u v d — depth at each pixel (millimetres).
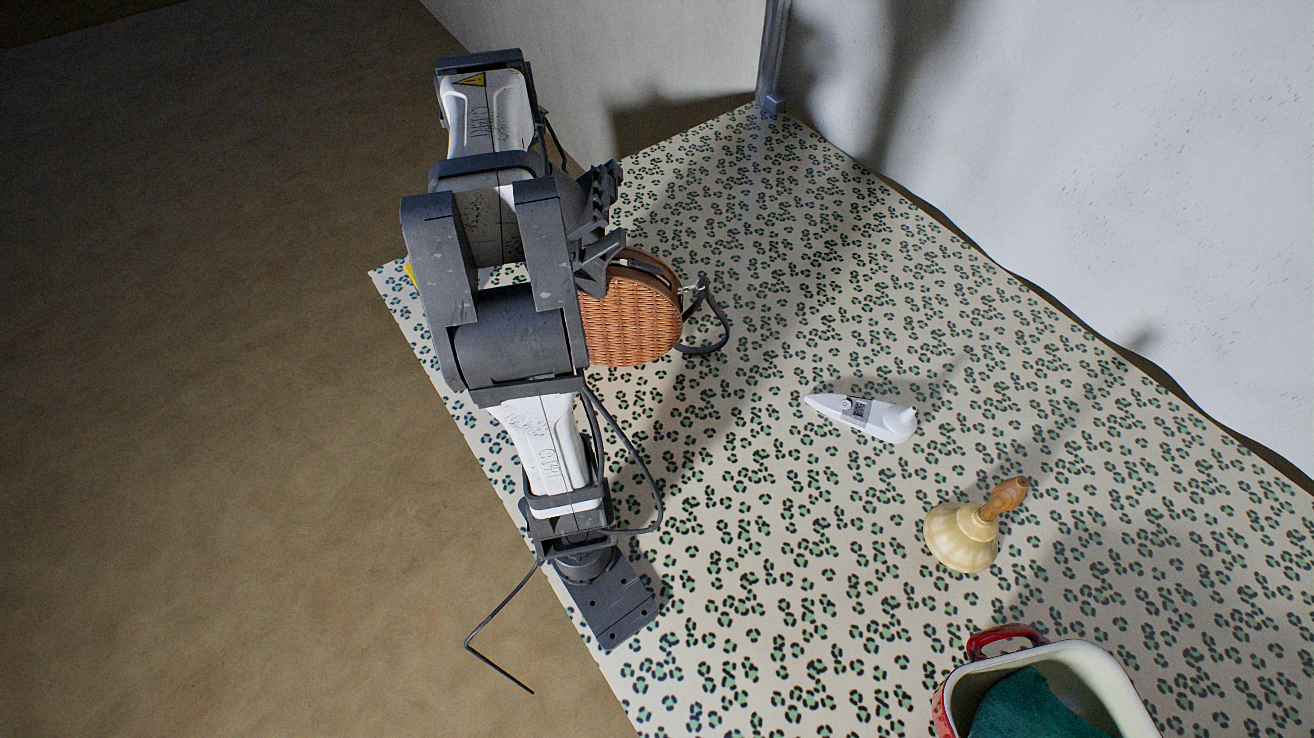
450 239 355
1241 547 709
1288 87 596
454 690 1355
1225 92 639
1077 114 761
